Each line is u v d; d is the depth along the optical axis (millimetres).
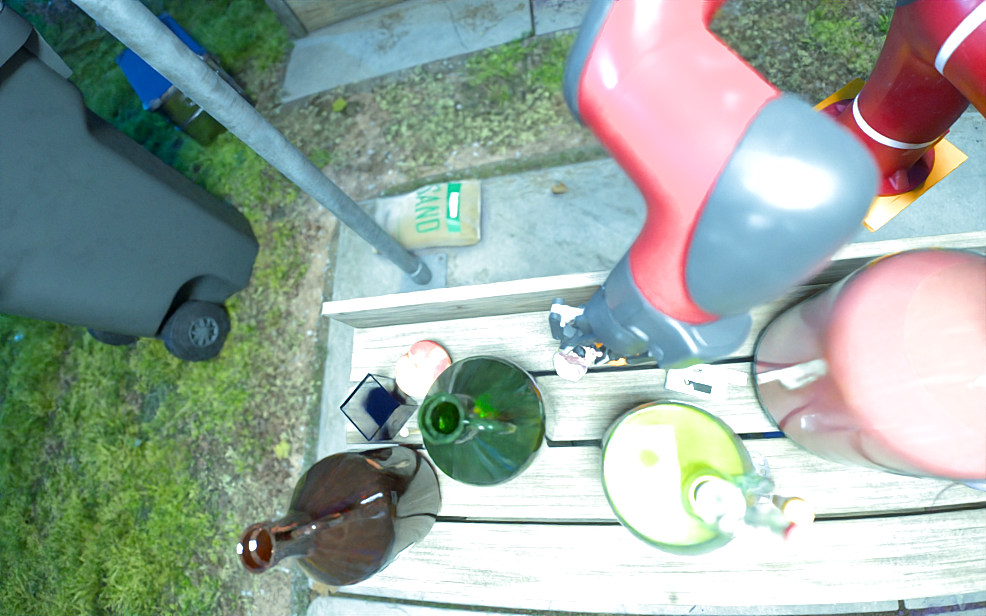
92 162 1011
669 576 503
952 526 437
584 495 559
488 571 558
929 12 341
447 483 610
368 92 1837
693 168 183
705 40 188
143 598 1266
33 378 1773
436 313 663
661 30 189
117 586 1299
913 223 1080
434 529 594
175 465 1435
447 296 599
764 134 162
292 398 1391
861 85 655
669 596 496
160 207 1222
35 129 868
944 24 329
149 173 1188
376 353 711
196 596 1252
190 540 1321
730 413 545
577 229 1339
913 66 433
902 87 465
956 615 788
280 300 1559
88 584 1308
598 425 584
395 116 1722
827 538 471
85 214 1011
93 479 1521
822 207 153
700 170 181
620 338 323
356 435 672
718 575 489
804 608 881
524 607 1033
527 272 1335
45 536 1492
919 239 462
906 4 374
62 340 1829
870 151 561
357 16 2052
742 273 187
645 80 192
